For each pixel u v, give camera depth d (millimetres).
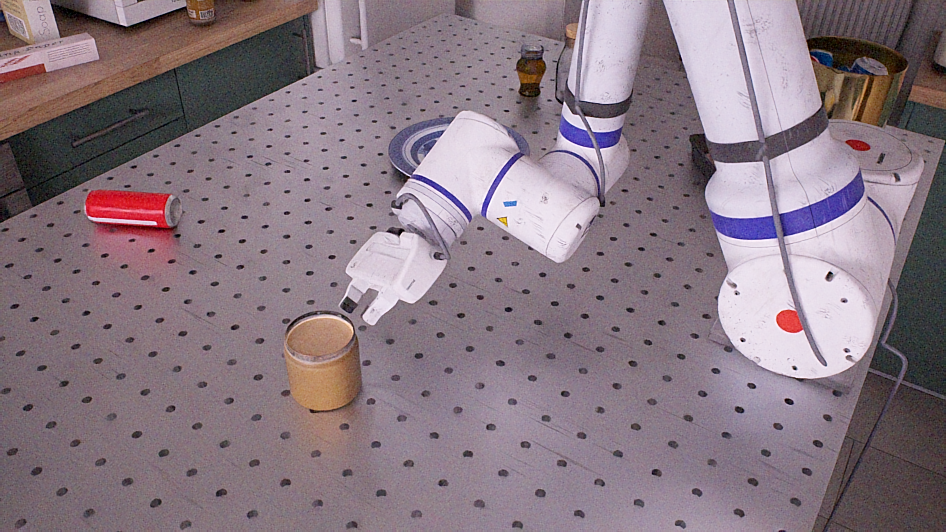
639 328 1119
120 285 1171
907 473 1989
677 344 1093
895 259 1271
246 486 884
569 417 980
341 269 1216
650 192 1423
